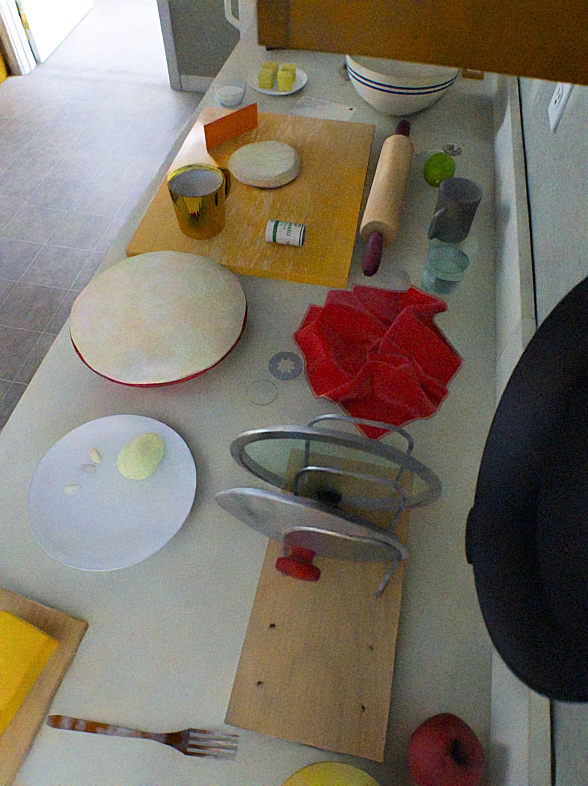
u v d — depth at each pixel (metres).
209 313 0.719
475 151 1.050
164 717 0.511
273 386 0.730
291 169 0.938
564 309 0.378
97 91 2.969
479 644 0.549
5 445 0.676
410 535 0.615
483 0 0.262
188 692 0.523
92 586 0.580
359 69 1.028
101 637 0.551
